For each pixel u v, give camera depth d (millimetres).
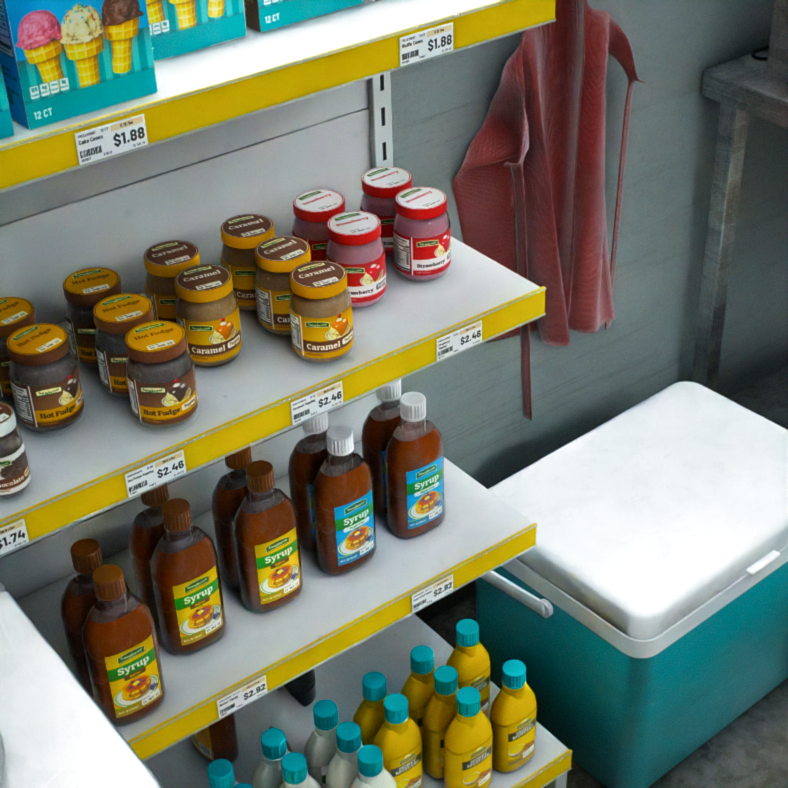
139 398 1501
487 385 2380
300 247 1647
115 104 1305
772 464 2269
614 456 2299
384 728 1975
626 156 2340
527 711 2039
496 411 2426
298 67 1380
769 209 2660
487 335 1728
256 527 1755
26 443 1517
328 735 1962
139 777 722
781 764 2268
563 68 2078
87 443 1514
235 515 1770
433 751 2048
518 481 2251
